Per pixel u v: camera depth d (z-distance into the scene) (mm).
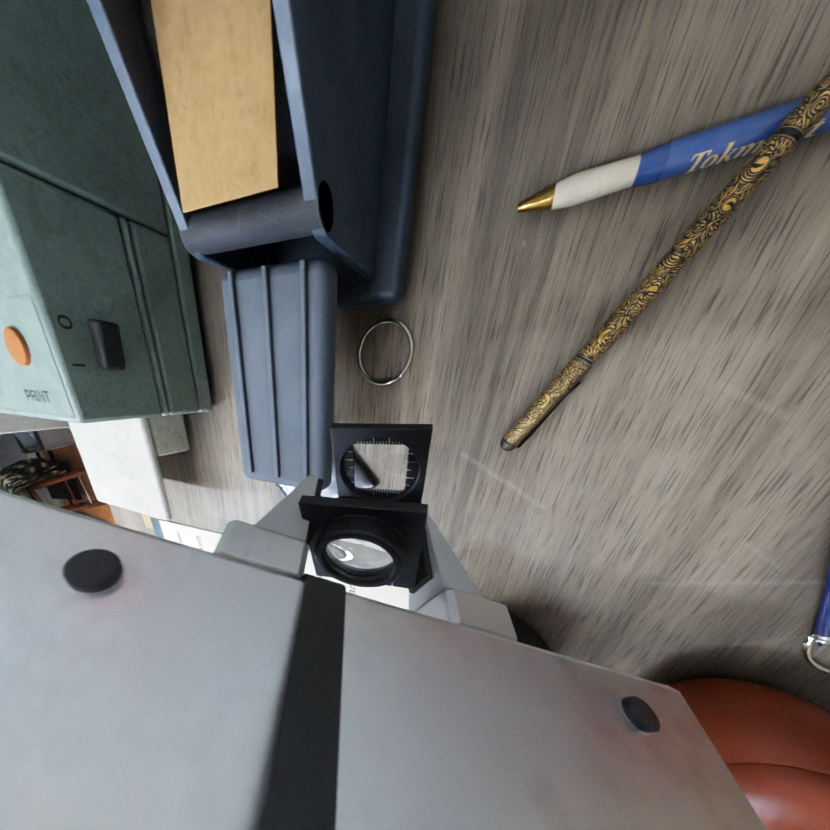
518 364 172
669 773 51
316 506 73
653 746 53
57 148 151
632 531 182
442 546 91
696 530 169
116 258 183
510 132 138
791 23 103
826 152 109
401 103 136
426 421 206
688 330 140
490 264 160
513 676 52
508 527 212
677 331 142
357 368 211
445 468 213
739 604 174
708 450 154
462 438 201
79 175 160
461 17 131
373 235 155
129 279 191
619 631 209
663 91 118
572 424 173
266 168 107
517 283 158
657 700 61
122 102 168
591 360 149
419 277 175
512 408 182
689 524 169
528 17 124
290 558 64
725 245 126
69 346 173
